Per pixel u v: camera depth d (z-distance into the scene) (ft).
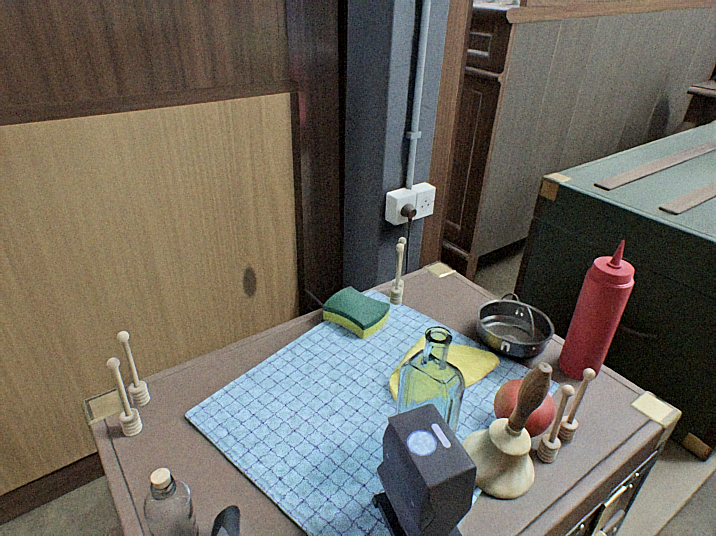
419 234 4.163
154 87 2.902
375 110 3.447
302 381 2.148
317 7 3.676
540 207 3.654
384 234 3.905
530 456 1.880
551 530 1.659
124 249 3.234
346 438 1.903
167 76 2.916
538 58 4.847
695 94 5.517
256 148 3.460
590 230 3.388
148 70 2.844
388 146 3.510
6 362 3.127
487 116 4.926
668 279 3.069
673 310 3.097
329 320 2.502
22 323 3.074
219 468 1.795
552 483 1.788
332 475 1.768
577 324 2.124
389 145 3.511
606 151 6.485
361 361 2.265
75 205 2.941
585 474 1.828
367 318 2.391
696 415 3.181
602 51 5.419
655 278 3.127
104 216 3.066
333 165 4.186
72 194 2.905
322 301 5.233
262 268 3.972
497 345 2.288
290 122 3.525
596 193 3.336
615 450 1.925
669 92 6.750
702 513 3.931
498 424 1.746
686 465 3.212
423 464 1.348
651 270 3.145
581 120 5.800
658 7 5.658
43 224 2.888
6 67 2.478
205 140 3.220
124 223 3.157
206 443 1.883
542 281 3.843
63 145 2.766
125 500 1.686
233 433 1.908
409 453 1.378
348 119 3.744
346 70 3.748
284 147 3.588
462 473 1.329
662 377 3.286
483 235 5.692
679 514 3.915
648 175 3.611
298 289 4.313
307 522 1.622
